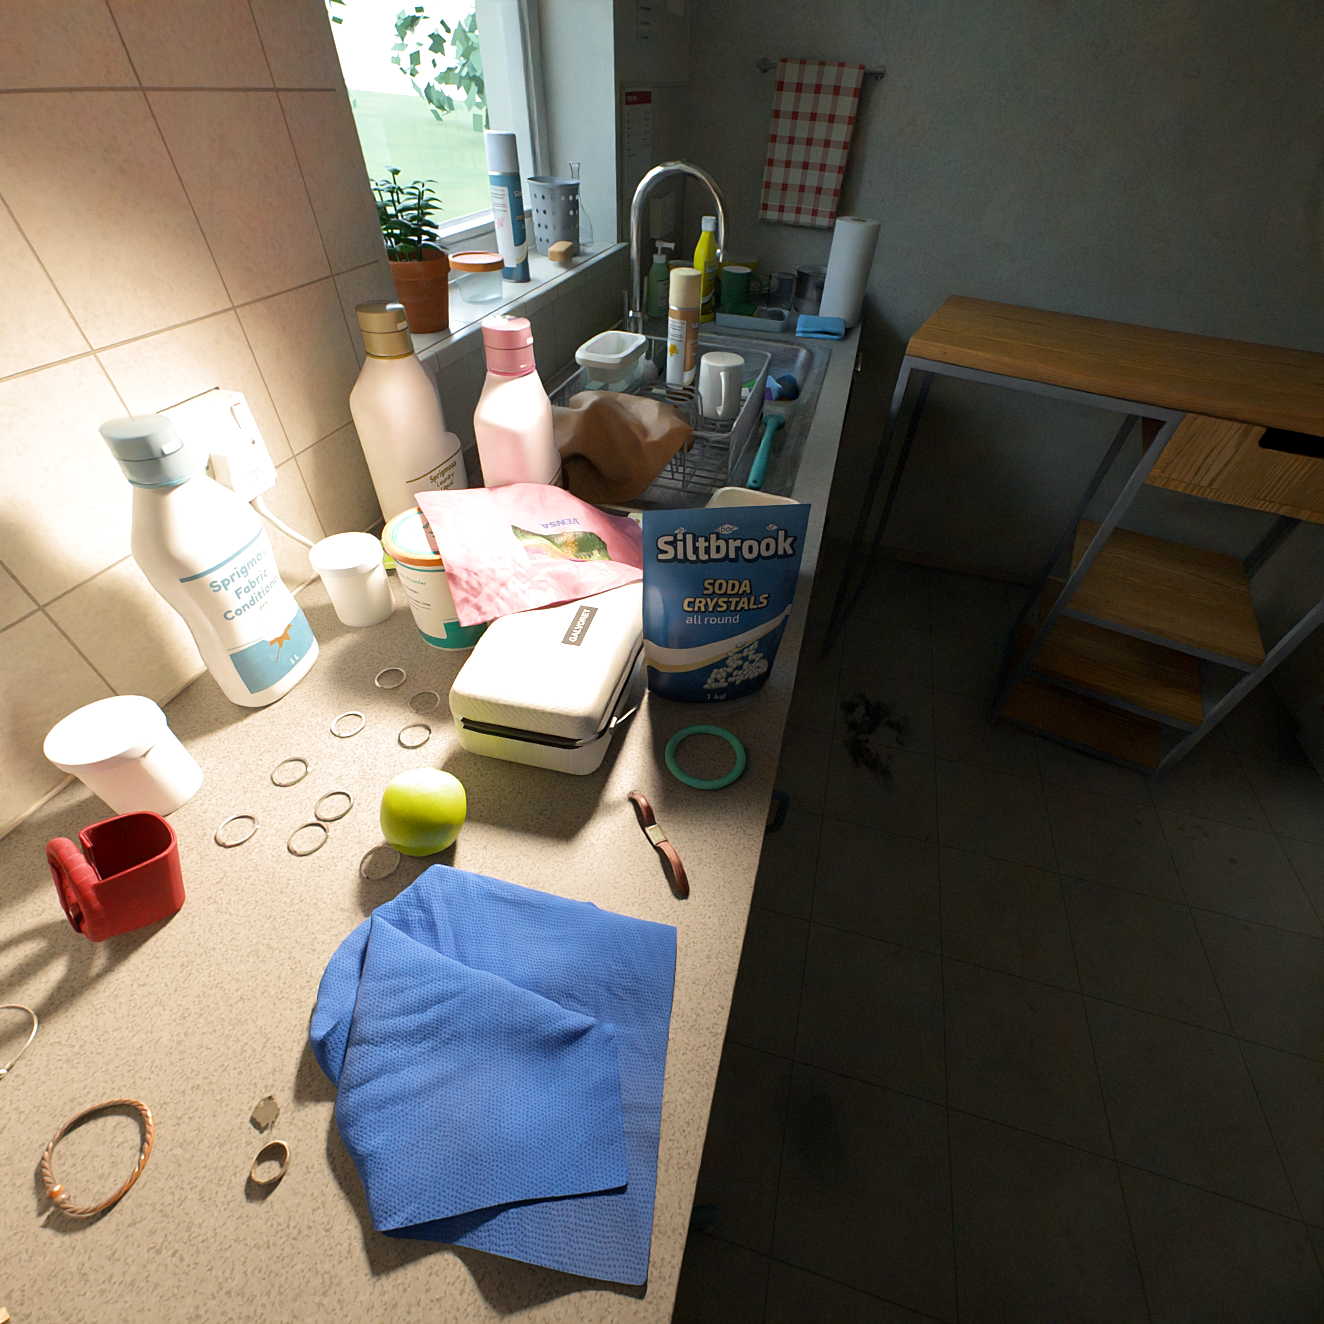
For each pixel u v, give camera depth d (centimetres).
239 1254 34.7
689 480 98.6
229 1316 33.1
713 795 58.1
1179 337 151.1
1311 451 145.0
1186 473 131.2
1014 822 167.2
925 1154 114.4
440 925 46.5
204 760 57.8
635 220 127.7
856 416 222.5
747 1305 99.4
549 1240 35.0
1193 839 166.4
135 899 43.9
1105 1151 116.4
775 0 159.6
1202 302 178.1
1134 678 172.5
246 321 62.3
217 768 57.3
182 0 51.6
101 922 42.7
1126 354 139.3
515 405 68.4
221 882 49.6
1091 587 163.8
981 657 214.7
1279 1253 108.1
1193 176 162.2
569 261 132.1
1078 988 137.1
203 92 54.4
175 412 56.6
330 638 70.5
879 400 216.9
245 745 59.3
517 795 57.0
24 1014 42.5
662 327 159.8
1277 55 146.3
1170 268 174.9
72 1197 36.1
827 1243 105.1
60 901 44.3
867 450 229.6
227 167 57.5
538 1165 36.9
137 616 58.2
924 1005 132.9
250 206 60.3
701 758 61.1
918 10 154.8
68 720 49.8
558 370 133.2
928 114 166.2
